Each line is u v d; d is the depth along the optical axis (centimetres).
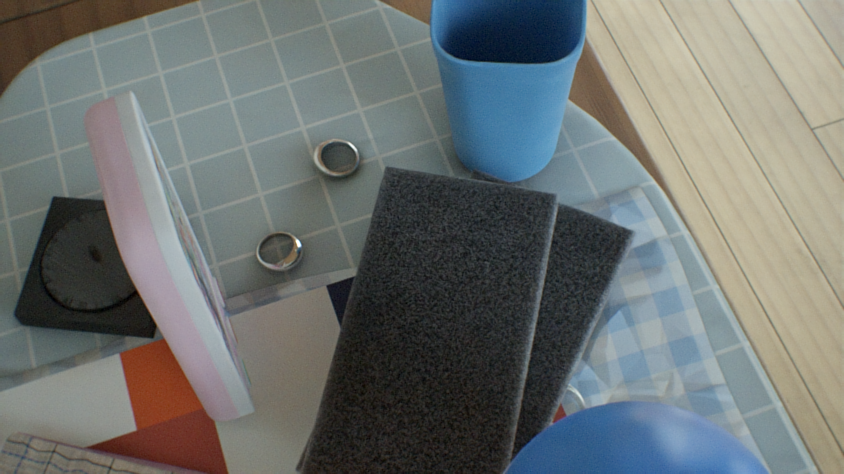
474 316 47.4
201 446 48.4
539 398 46.1
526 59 53.6
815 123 148.8
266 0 61.0
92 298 51.0
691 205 143.7
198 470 47.9
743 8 159.1
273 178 55.2
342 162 55.5
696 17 158.7
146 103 58.0
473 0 50.7
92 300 51.0
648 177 54.2
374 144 55.9
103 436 48.9
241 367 47.5
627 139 59.0
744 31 157.0
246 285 52.4
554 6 50.3
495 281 48.0
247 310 51.6
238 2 61.0
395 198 50.4
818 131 148.1
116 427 49.1
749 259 139.4
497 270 48.2
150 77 58.8
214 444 48.4
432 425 45.0
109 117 38.4
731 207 143.2
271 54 59.1
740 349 49.4
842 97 150.6
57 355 51.2
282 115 57.1
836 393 130.2
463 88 47.3
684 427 35.4
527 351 46.4
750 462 35.3
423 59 58.3
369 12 60.1
